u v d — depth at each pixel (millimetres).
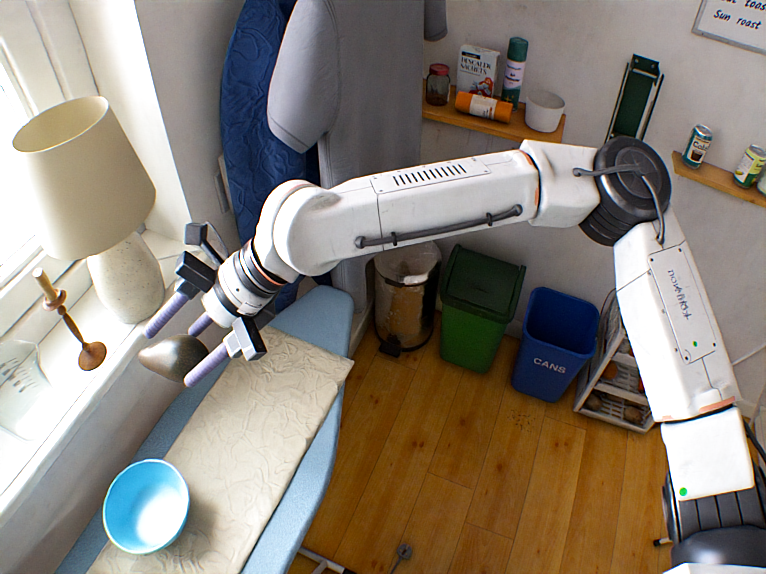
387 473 1627
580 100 1279
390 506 1544
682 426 423
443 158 1622
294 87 626
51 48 568
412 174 504
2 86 559
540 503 1546
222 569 611
